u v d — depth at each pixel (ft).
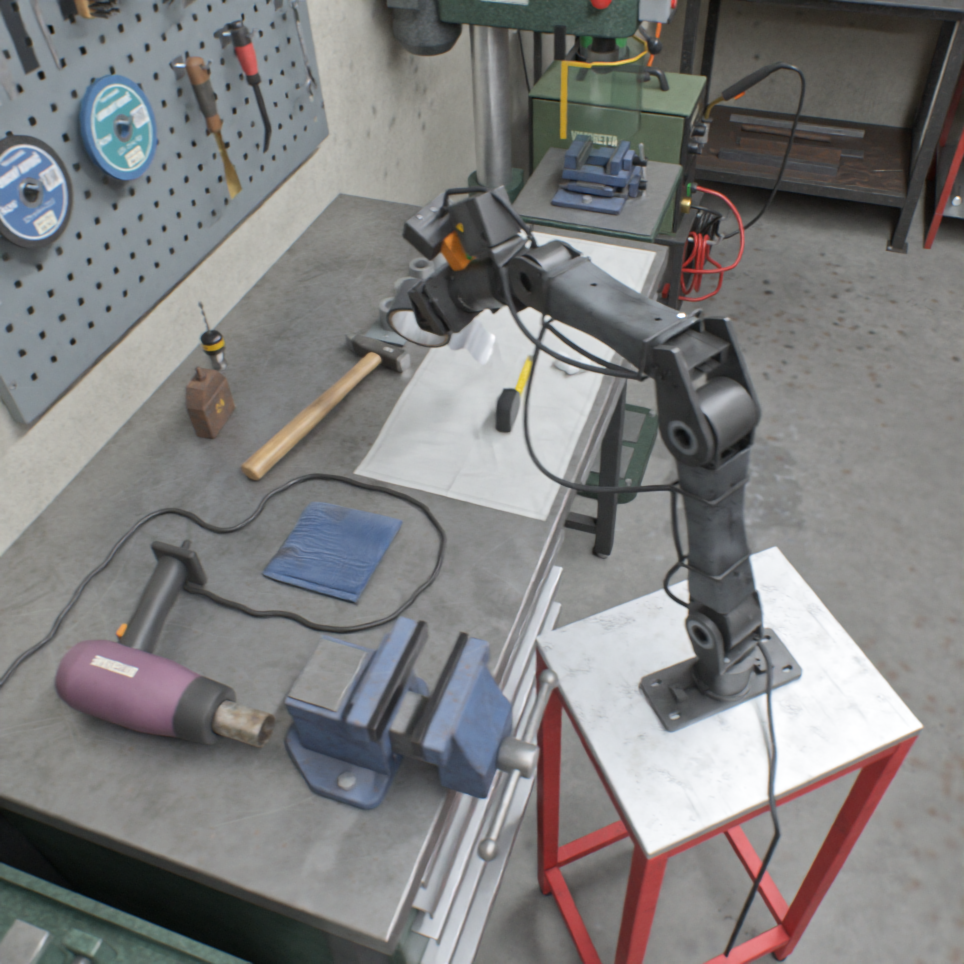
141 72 4.013
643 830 3.230
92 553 3.919
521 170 6.981
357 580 3.757
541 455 4.280
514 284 3.305
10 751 3.277
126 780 3.190
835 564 7.431
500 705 3.010
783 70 11.646
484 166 6.607
